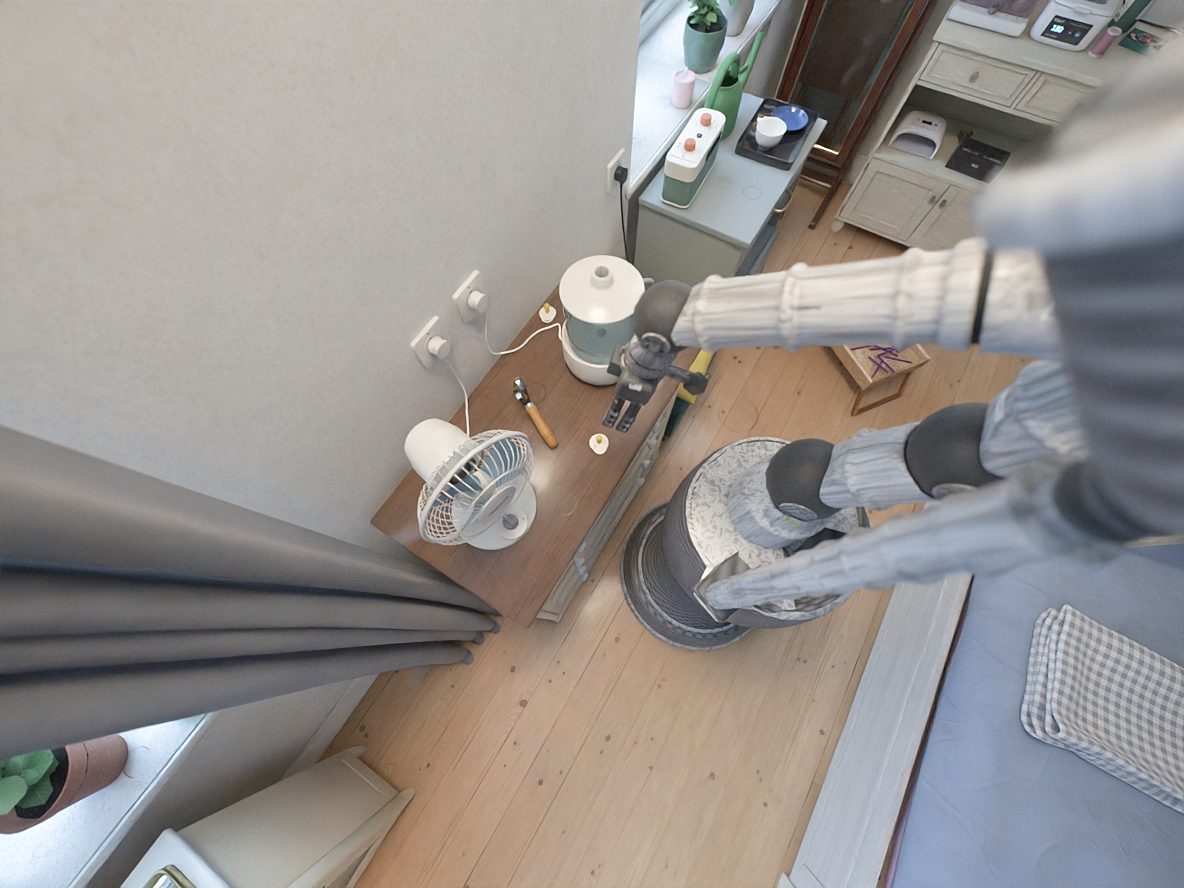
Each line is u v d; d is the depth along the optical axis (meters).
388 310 0.745
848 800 1.301
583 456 1.002
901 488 0.523
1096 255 0.092
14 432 0.359
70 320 0.414
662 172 1.402
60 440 0.451
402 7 0.530
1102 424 0.111
